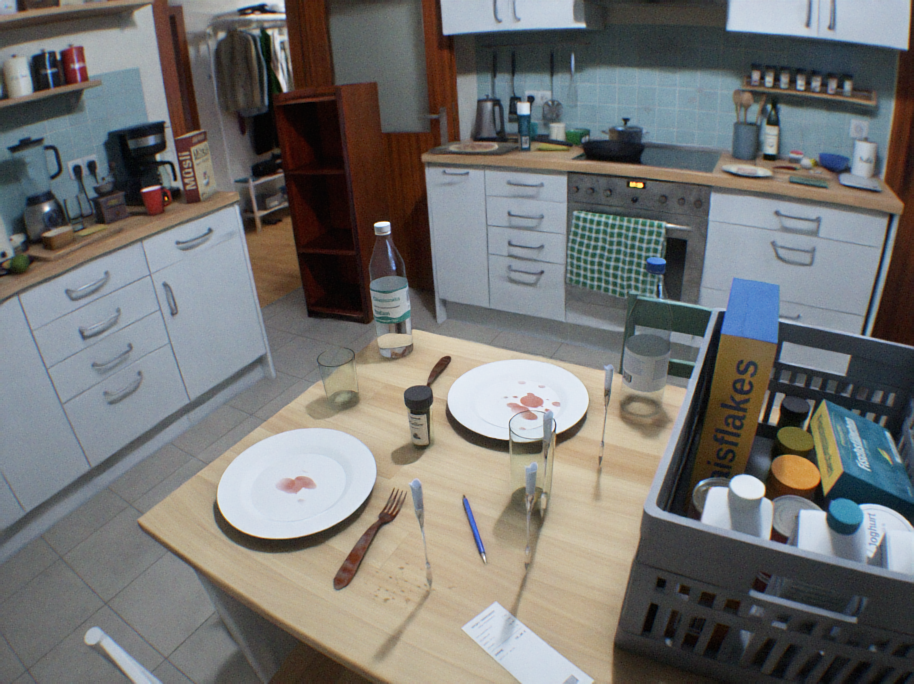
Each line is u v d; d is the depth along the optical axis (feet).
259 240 15.263
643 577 1.693
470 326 9.778
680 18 7.404
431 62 9.024
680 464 2.535
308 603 2.194
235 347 7.763
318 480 2.871
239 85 13.964
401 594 2.229
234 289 7.553
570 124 9.065
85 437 5.839
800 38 6.407
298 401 3.576
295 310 10.836
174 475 6.590
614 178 7.191
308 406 3.520
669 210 7.000
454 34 8.505
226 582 2.289
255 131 15.819
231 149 15.676
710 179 6.548
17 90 5.346
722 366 2.085
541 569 2.304
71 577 5.046
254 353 8.113
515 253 8.555
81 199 6.921
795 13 5.767
